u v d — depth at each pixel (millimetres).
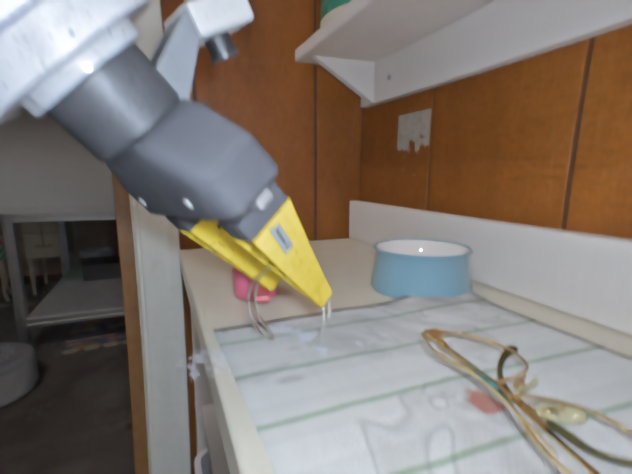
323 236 737
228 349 279
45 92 169
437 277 375
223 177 173
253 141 182
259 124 660
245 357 267
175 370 669
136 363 843
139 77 185
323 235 736
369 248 639
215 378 249
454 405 215
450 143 513
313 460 174
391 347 284
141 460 883
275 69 655
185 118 184
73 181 2143
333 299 389
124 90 180
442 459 177
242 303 379
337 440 187
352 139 724
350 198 743
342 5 541
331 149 713
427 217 517
